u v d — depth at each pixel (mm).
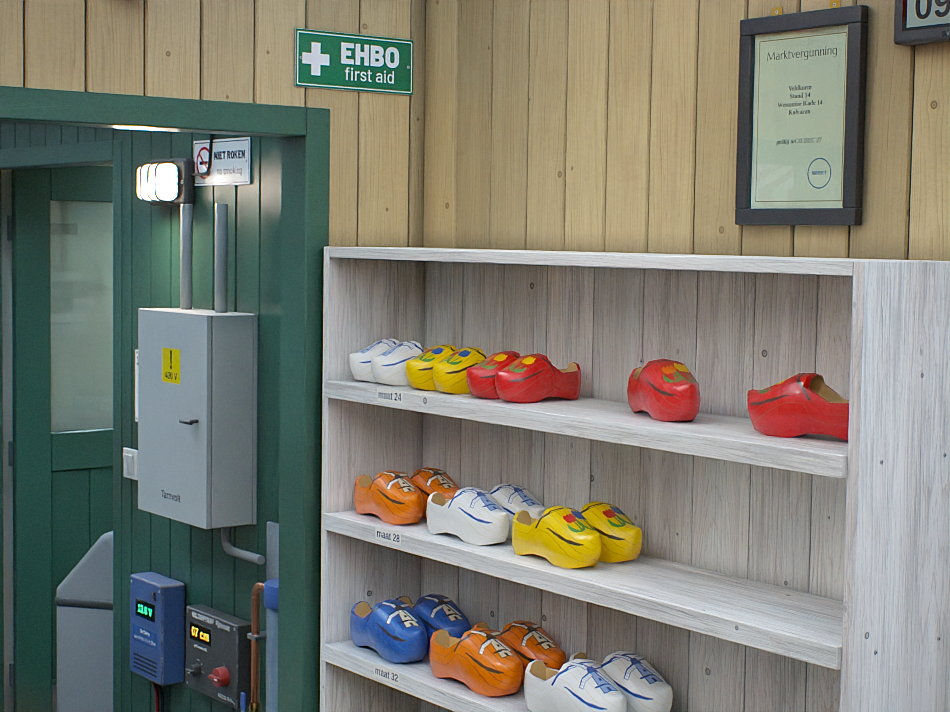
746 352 2887
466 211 3543
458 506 3192
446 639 3310
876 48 2674
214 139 4407
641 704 2959
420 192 3665
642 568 2976
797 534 2808
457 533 3214
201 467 4206
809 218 2768
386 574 3623
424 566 3666
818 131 2762
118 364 4892
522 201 3394
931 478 2492
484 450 3483
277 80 3427
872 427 2401
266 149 4191
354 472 3554
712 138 2966
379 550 3607
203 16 3316
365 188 3575
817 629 2529
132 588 4699
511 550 3128
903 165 2639
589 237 3235
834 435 2562
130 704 4904
